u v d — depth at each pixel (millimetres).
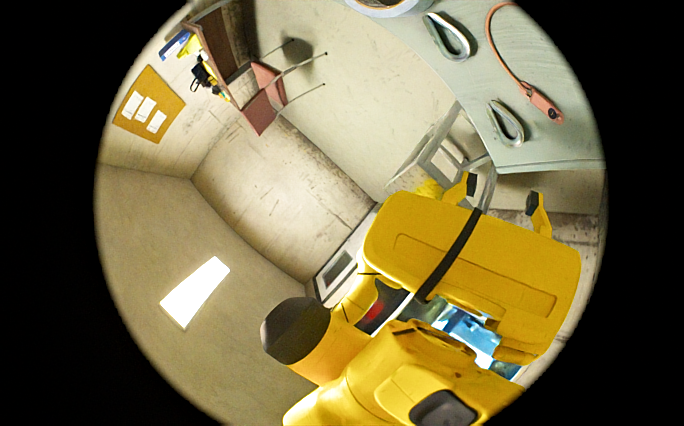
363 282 557
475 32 65
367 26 561
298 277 3029
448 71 145
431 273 82
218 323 796
